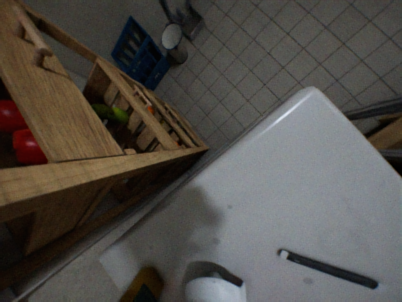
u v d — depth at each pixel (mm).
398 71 575
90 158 120
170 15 834
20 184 68
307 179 94
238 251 125
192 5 859
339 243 93
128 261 199
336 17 622
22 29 143
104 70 338
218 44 846
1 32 128
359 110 310
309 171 93
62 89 149
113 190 415
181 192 140
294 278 110
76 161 104
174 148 336
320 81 693
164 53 993
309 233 100
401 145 517
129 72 790
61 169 91
